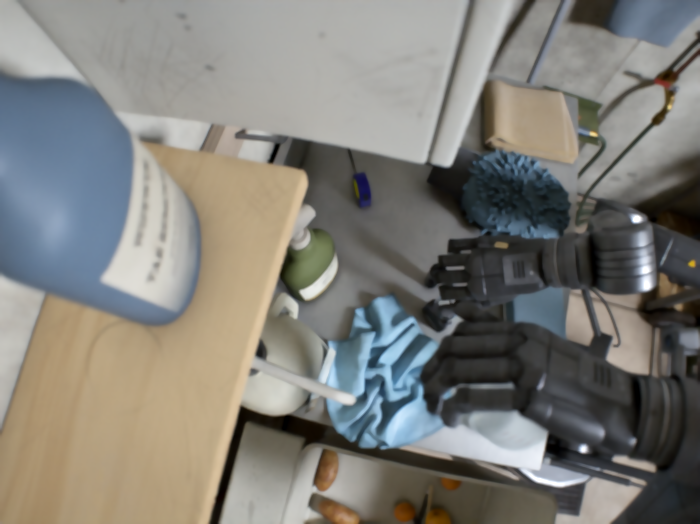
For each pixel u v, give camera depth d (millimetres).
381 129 236
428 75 182
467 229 735
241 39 186
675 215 1572
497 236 465
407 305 701
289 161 702
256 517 644
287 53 190
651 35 806
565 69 1099
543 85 1197
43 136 124
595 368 237
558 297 642
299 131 261
